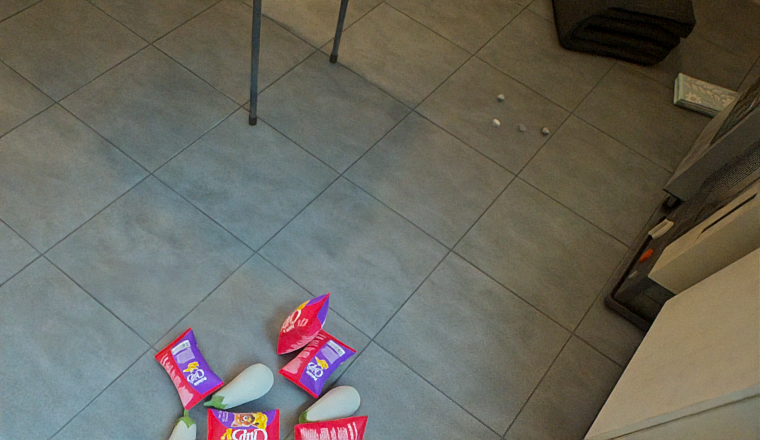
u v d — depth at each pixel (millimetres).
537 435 983
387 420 967
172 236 1087
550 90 1383
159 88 1254
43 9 1328
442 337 1050
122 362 965
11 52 1257
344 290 1073
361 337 1033
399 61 1374
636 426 743
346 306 1058
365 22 1426
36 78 1231
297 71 1323
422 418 975
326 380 989
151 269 1051
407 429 964
